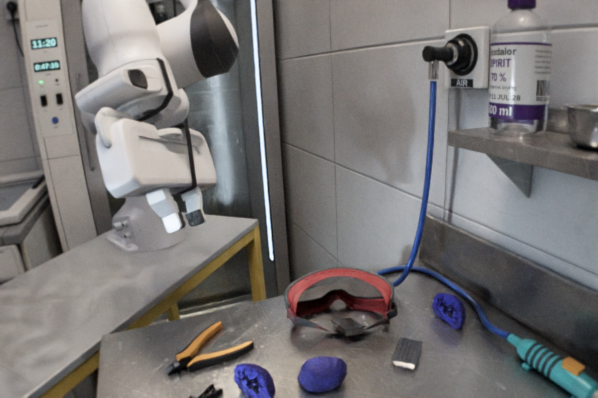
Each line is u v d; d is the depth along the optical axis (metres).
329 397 0.452
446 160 0.690
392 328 0.578
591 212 0.450
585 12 0.408
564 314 0.488
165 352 0.538
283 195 1.515
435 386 0.458
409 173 0.799
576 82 0.440
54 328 0.621
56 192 1.191
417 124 0.749
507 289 0.581
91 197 1.241
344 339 0.559
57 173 1.178
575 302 0.471
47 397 0.499
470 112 0.617
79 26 1.094
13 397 0.460
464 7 0.583
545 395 0.421
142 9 0.443
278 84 1.441
